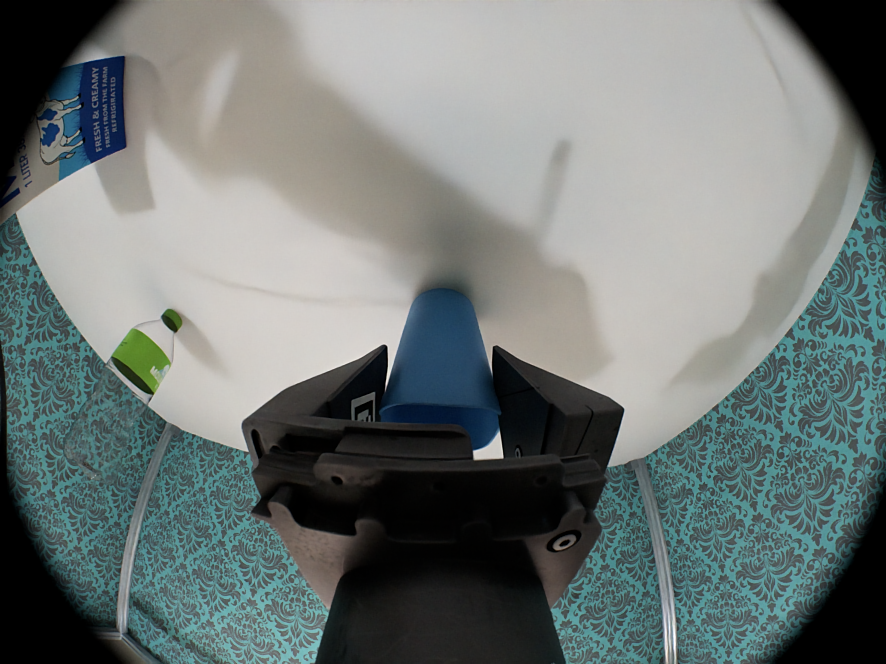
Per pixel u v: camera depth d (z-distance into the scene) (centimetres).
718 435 36.1
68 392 17.8
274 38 6.3
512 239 16.0
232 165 11.3
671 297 18.7
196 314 20.4
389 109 10.4
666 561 36.6
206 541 35.9
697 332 21.9
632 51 6.6
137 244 13.5
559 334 22.2
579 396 7.2
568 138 11.2
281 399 6.5
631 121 9.7
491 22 6.9
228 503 45.5
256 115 9.4
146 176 9.6
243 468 53.6
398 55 8.3
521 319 21.0
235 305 19.7
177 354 25.7
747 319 20.2
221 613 23.3
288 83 8.5
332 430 5.4
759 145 7.3
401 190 13.8
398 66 8.8
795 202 8.6
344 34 7.1
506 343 23.0
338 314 20.7
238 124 9.5
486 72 9.0
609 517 50.9
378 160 12.5
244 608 27.0
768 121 5.5
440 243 16.3
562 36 7.0
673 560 35.2
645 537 44.9
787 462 16.8
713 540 26.9
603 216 14.4
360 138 11.5
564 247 16.2
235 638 19.7
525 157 12.3
